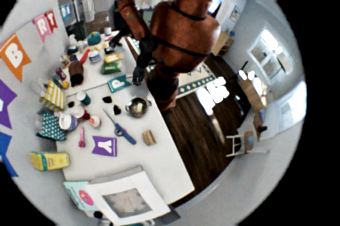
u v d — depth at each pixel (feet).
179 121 4.177
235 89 6.094
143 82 2.082
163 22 0.972
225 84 6.110
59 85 1.639
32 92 0.820
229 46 6.966
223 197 1.006
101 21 10.378
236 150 3.326
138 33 0.987
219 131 4.021
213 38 0.921
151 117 1.702
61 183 0.592
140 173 0.873
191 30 0.869
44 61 1.240
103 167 1.123
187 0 0.546
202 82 5.688
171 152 1.400
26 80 0.648
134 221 0.360
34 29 0.562
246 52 5.174
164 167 1.248
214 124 4.228
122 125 1.563
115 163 1.202
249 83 3.509
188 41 1.024
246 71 5.825
